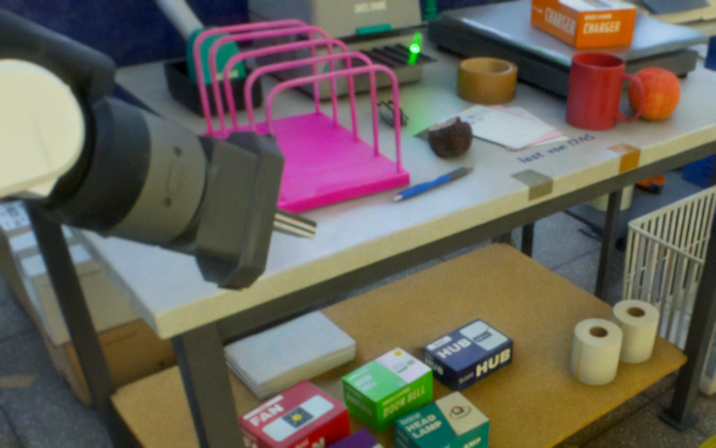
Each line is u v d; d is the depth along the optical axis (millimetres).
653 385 1931
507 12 1397
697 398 1902
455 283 1883
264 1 1177
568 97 1158
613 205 1843
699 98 1322
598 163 1062
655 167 1223
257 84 1114
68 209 455
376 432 1440
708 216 2196
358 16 1139
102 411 1467
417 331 1710
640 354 1662
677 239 2061
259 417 1322
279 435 1290
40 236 1235
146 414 1431
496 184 979
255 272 574
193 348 777
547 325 1766
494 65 1263
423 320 1746
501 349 1591
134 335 1716
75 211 455
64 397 1734
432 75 1318
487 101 1213
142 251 788
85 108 456
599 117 1145
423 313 1769
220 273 568
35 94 394
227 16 1323
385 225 870
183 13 1112
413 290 1844
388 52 1178
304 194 881
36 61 430
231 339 1940
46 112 400
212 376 810
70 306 1326
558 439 1471
